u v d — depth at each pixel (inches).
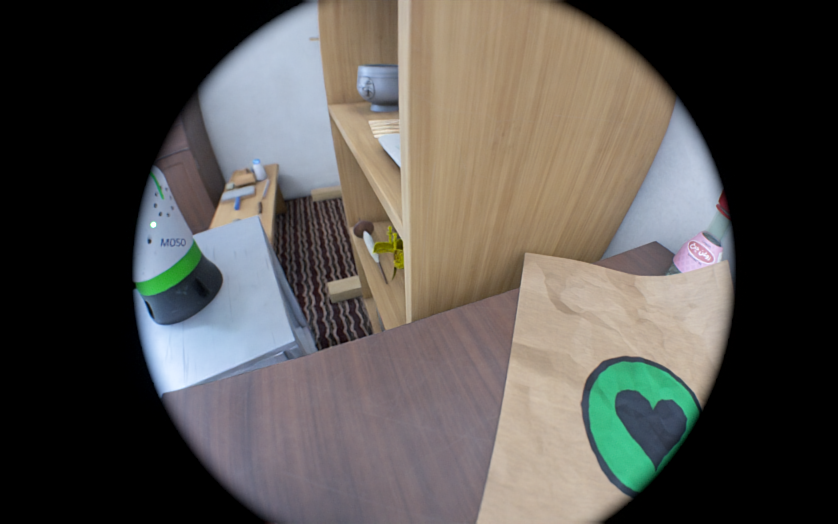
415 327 7.08
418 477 4.57
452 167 6.87
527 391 5.86
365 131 16.56
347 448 4.86
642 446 4.88
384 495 4.31
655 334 7.14
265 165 60.60
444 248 8.74
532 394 5.81
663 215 11.18
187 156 43.13
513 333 7.10
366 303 42.27
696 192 9.47
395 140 13.01
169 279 13.72
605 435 5.12
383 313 23.44
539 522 3.98
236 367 13.55
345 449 4.85
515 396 5.77
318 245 57.04
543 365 6.37
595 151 8.60
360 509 4.11
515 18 4.90
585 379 6.11
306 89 56.60
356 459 4.73
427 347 6.65
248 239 21.78
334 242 58.09
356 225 29.71
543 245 11.06
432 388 5.89
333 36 19.79
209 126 52.05
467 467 4.74
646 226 12.10
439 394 5.79
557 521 3.96
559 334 7.07
